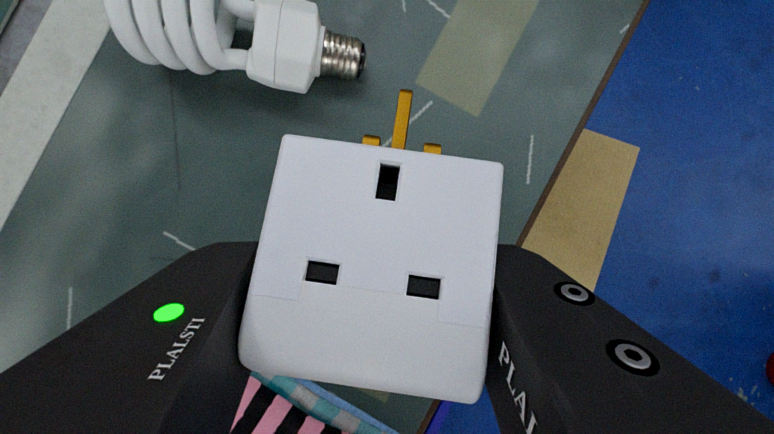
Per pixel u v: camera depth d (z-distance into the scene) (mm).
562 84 264
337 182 86
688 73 1051
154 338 65
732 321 1069
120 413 52
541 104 264
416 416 263
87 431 50
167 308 72
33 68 247
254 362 80
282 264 82
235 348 79
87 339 64
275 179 87
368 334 79
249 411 242
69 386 56
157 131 251
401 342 79
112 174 250
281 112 255
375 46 257
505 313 77
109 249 251
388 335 79
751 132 1063
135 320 69
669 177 1053
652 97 1047
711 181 1059
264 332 79
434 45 259
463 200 86
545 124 264
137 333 66
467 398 80
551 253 545
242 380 84
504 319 78
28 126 247
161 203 252
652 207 1052
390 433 255
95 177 249
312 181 86
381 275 82
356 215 85
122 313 70
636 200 1049
